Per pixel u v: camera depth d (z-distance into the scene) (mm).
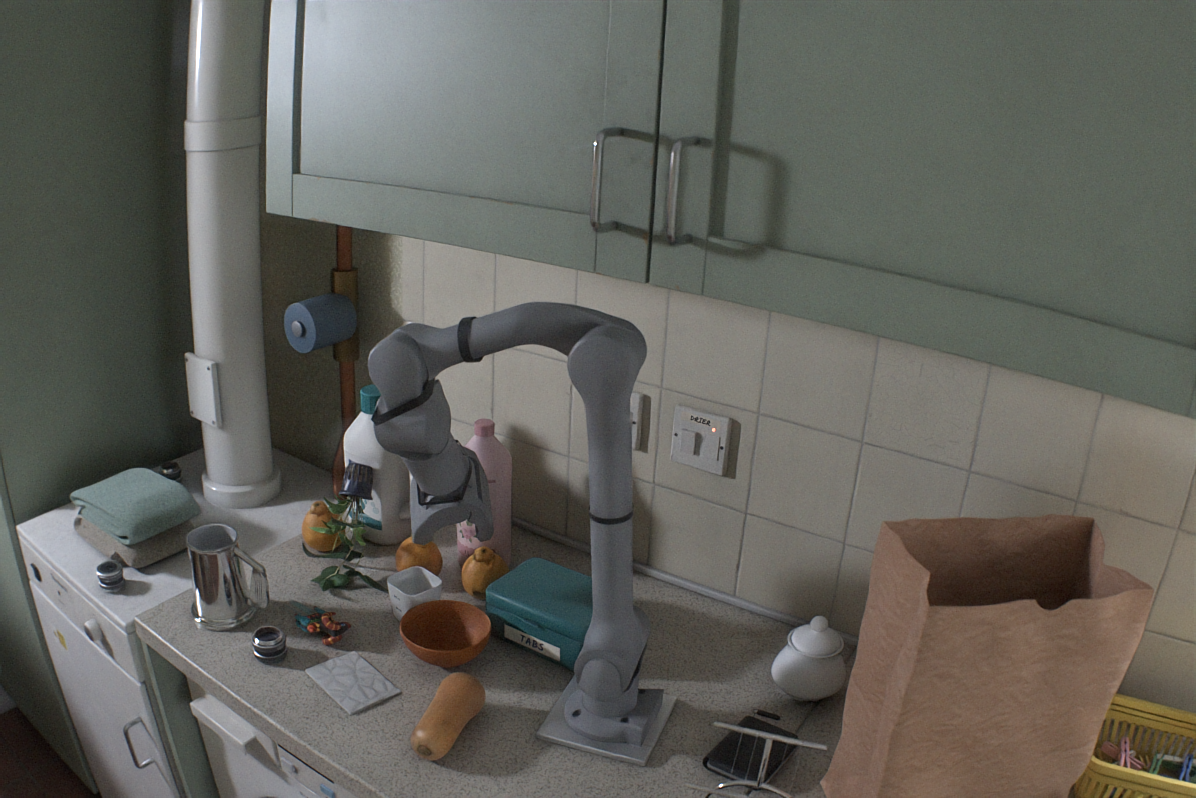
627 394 960
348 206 1168
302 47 1154
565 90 963
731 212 903
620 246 971
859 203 832
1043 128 717
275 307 1811
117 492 1465
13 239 1423
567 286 1409
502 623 1268
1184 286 682
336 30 1113
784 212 874
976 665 784
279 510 1657
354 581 1392
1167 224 677
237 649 1198
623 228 964
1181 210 666
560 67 958
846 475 1249
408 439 1034
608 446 985
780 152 859
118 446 1746
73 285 1569
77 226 1544
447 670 1210
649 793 1015
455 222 1080
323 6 1115
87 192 1544
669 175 874
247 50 1398
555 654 1230
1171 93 640
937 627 765
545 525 1563
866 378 1197
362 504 1483
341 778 1017
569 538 1538
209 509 1634
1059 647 786
